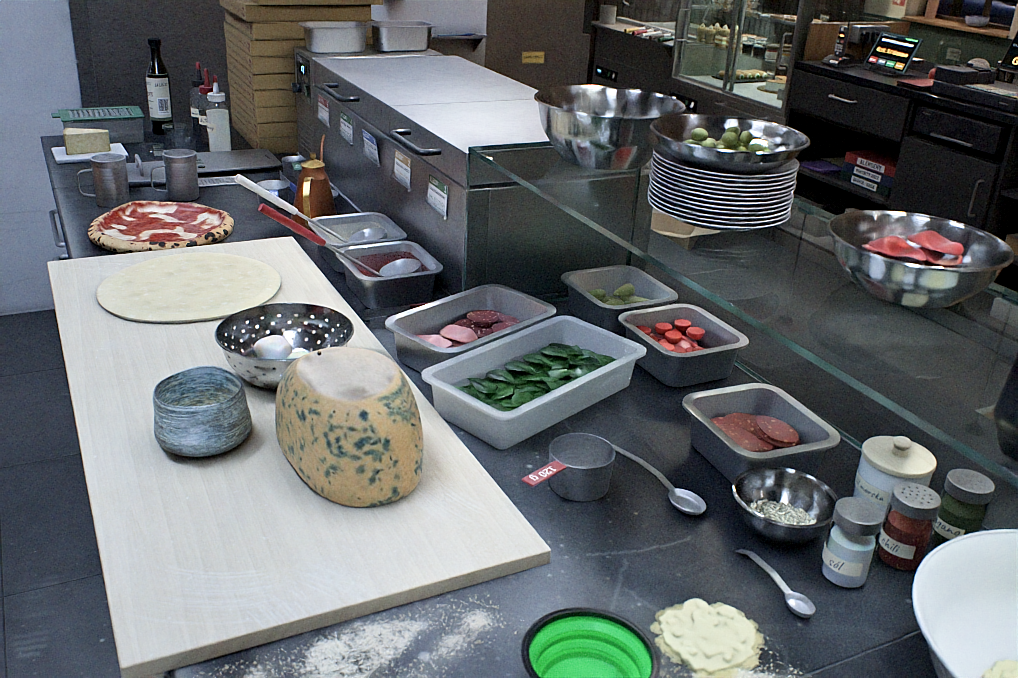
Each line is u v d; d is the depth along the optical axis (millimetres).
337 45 2417
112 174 2092
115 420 1283
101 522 1085
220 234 1956
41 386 3238
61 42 3429
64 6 3388
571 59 4457
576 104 1604
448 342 1501
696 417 1284
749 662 964
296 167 2355
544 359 1465
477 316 1610
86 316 1568
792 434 1299
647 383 1504
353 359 1196
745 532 1167
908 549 1096
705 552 1127
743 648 976
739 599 1055
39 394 3189
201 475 1179
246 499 1139
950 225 1134
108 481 1157
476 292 1635
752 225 1275
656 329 1585
